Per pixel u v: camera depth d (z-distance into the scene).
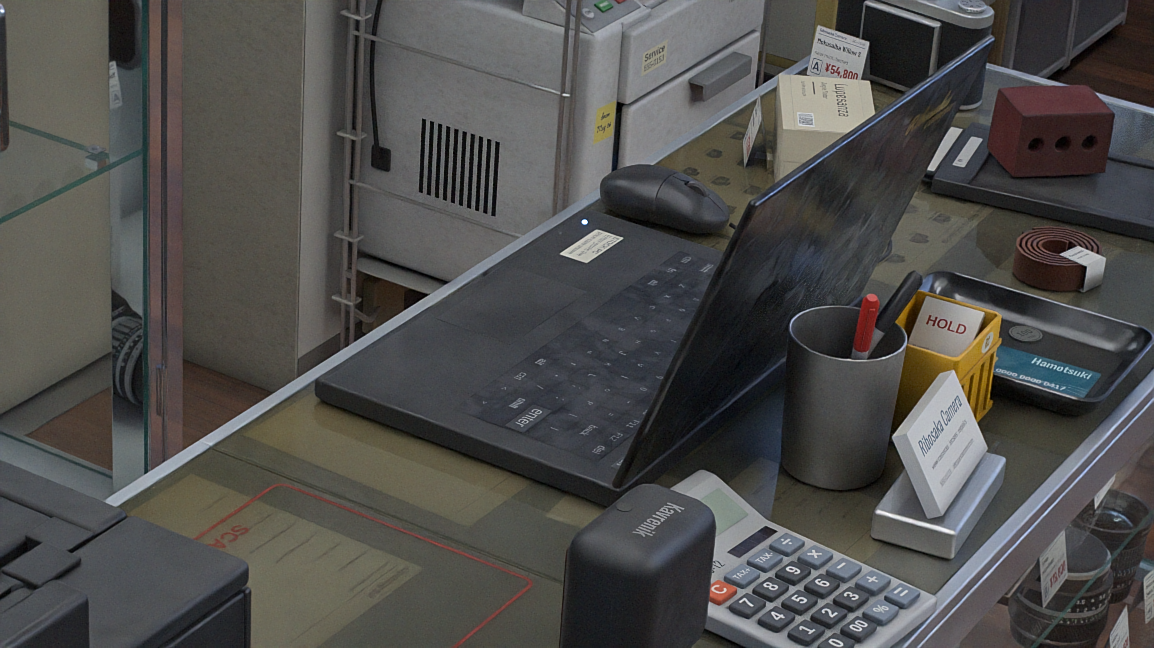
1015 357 1.883
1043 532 1.748
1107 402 1.853
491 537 1.655
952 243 2.054
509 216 3.480
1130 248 2.066
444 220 3.537
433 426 1.735
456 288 1.935
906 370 1.756
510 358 1.813
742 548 1.629
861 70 2.285
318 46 3.466
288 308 3.608
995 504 1.726
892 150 1.743
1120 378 1.832
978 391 1.790
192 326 3.711
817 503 1.714
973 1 2.252
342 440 1.745
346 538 1.644
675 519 1.413
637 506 1.420
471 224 3.516
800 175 1.592
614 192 2.031
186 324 3.715
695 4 3.482
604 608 1.396
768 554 1.620
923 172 1.856
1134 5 5.173
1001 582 1.701
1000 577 1.697
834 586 1.595
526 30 3.363
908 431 1.648
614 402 1.770
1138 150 2.229
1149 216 2.091
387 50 3.486
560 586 1.613
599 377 1.797
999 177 2.133
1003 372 1.863
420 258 3.580
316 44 3.461
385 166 3.550
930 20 2.254
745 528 1.648
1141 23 5.093
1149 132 2.263
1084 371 1.872
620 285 1.916
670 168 2.140
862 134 1.654
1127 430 1.847
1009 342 1.904
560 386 1.784
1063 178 2.140
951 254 2.038
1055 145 2.137
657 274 1.934
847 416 1.698
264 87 3.493
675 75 3.493
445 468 1.723
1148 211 2.098
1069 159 2.132
